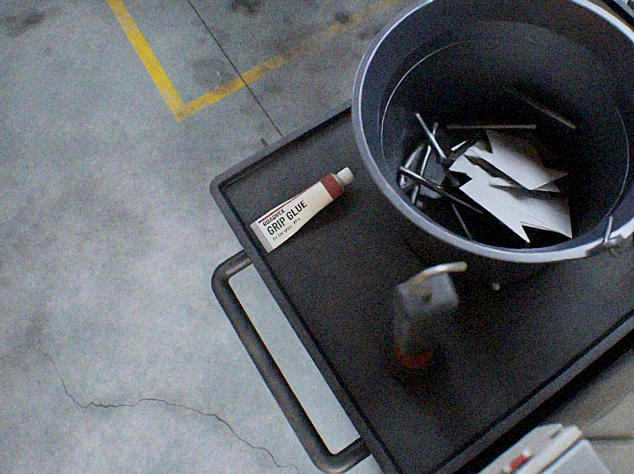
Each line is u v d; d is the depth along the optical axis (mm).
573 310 681
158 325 1645
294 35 2111
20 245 1753
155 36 2115
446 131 786
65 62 2067
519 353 659
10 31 2136
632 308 681
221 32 2120
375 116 571
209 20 2147
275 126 1942
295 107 1973
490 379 647
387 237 723
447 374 650
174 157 1889
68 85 2021
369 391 642
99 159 1887
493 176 690
